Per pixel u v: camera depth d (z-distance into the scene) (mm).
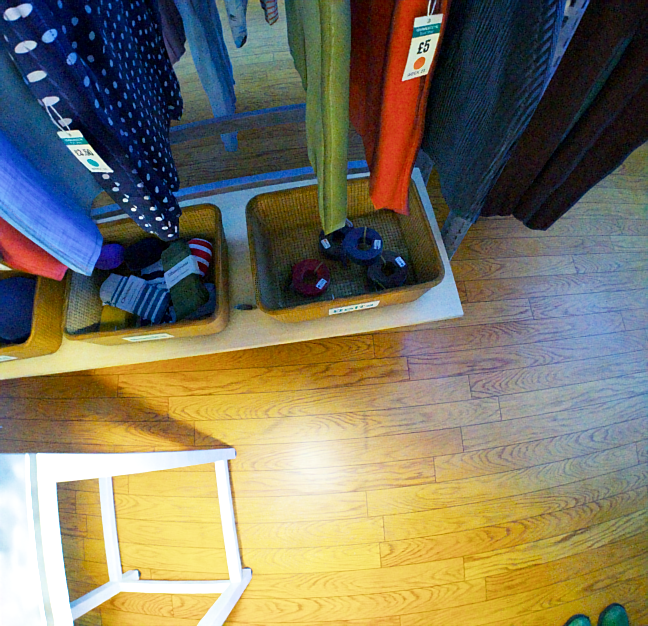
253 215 788
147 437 1072
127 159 312
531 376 1080
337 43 210
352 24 361
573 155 736
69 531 974
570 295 1159
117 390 1123
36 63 198
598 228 1241
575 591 850
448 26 282
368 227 874
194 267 768
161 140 455
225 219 909
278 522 981
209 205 773
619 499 930
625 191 1296
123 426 1084
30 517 269
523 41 202
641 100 549
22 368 805
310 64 291
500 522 946
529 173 837
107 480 909
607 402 1034
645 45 449
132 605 899
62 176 359
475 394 1073
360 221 880
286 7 438
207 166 1394
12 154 271
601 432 1005
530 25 192
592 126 650
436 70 333
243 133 1443
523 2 182
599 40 480
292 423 1073
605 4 414
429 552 933
